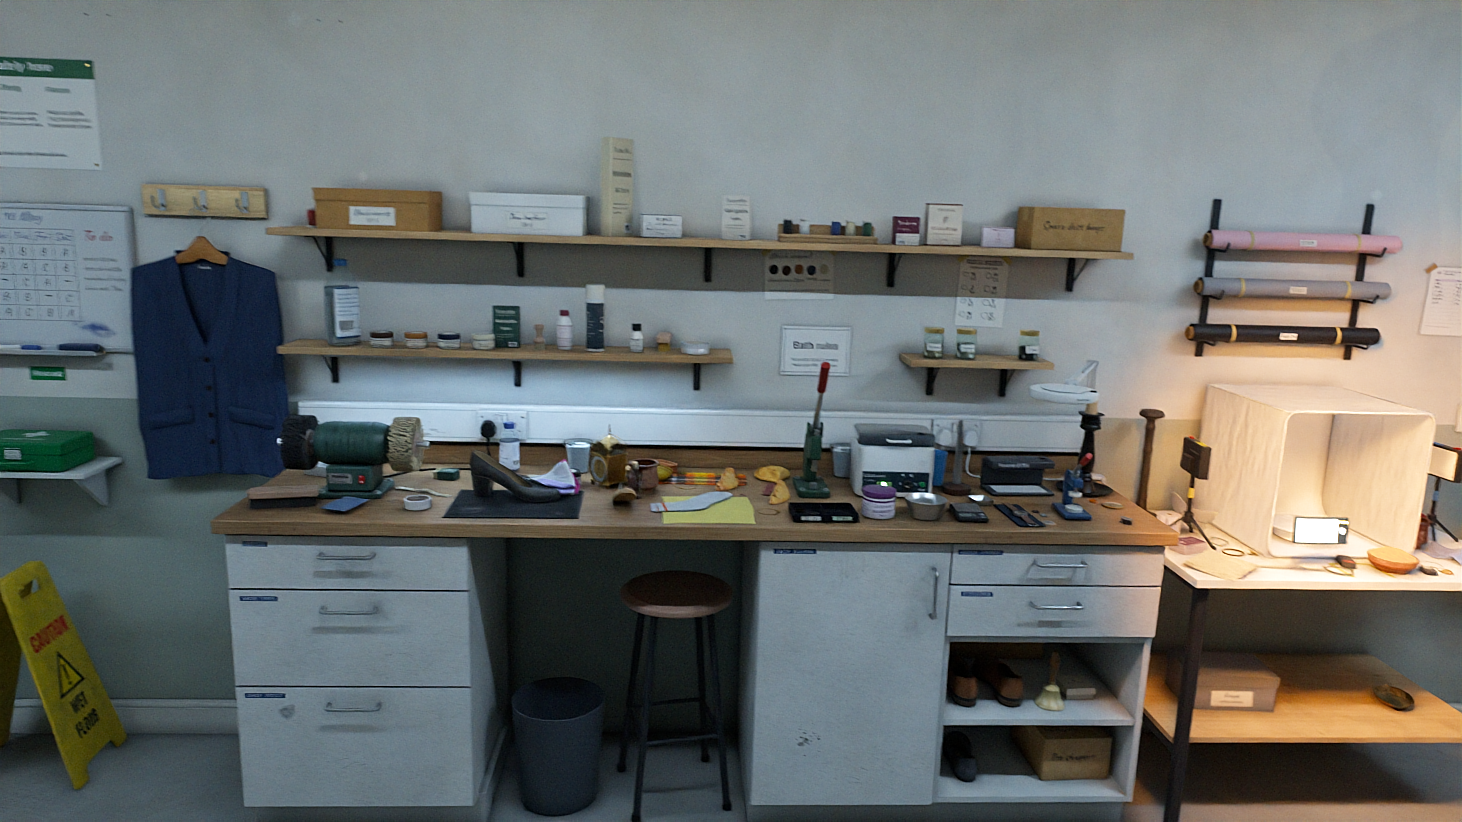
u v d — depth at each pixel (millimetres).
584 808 2887
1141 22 2945
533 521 2556
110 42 2811
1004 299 3087
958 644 3120
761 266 3030
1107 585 2686
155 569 3120
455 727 2655
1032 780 2886
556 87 2896
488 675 2886
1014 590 2660
